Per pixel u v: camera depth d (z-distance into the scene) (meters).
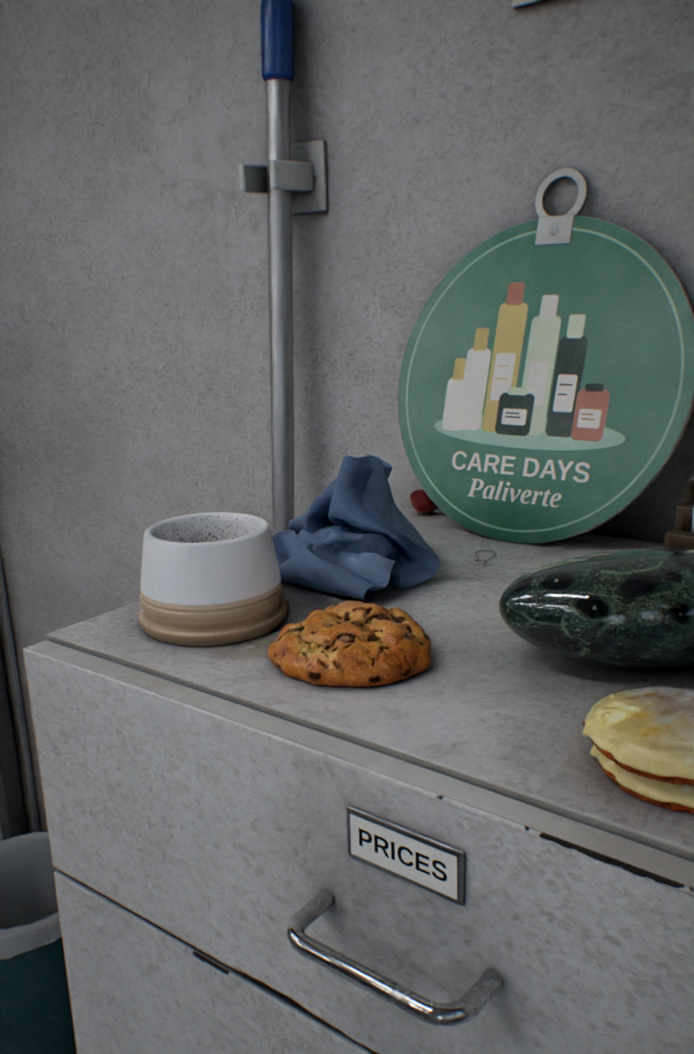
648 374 0.728
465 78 0.804
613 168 0.749
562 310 0.769
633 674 0.541
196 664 0.579
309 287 0.961
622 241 0.739
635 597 0.504
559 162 0.773
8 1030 1.339
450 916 0.447
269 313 0.942
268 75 0.879
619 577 0.512
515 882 0.417
